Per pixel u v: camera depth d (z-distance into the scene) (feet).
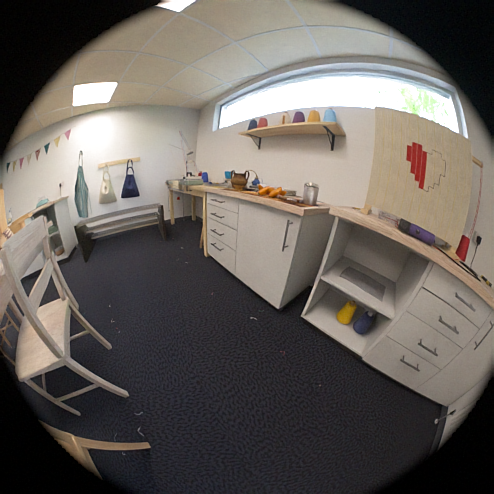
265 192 2.979
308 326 3.219
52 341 0.448
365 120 2.002
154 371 1.889
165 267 4.702
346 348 2.542
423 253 1.098
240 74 3.128
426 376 0.895
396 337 1.532
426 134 0.787
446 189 0.897
